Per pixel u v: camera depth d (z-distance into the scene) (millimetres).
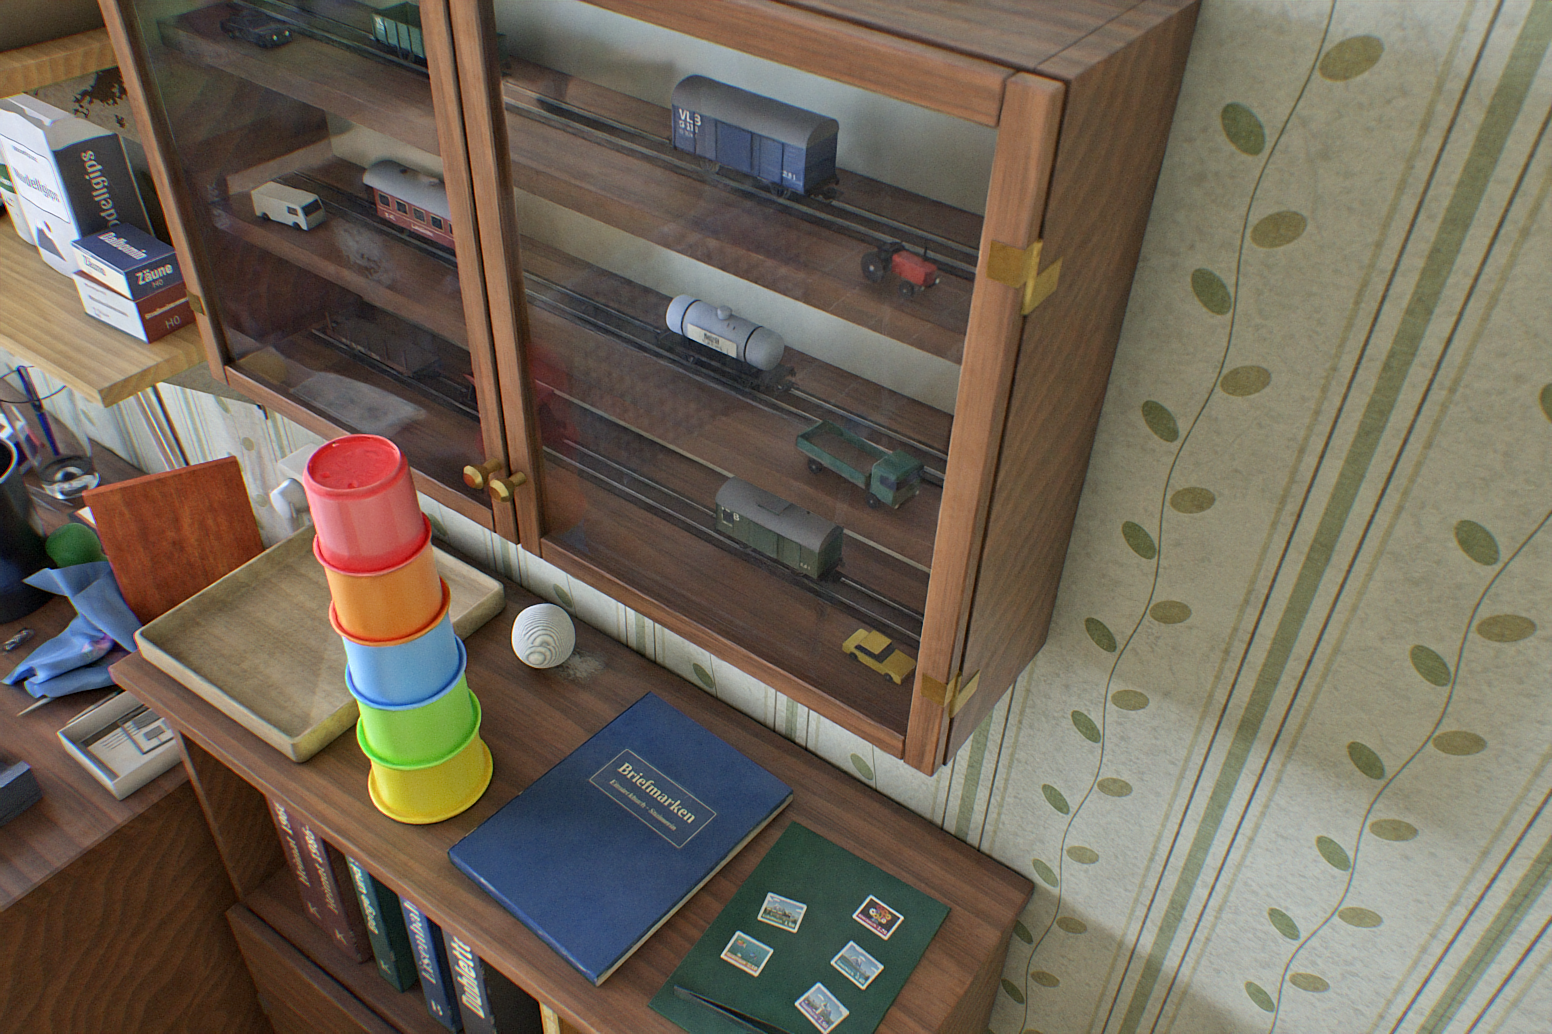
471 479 894
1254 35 617
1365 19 586
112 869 1323
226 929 1504
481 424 898
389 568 897
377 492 863
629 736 1128
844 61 572
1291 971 931
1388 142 606
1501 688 718
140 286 1190
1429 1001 868
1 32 1007
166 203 996
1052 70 535
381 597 913
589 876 1018
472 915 1005
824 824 1083
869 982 972
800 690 837
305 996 1424
